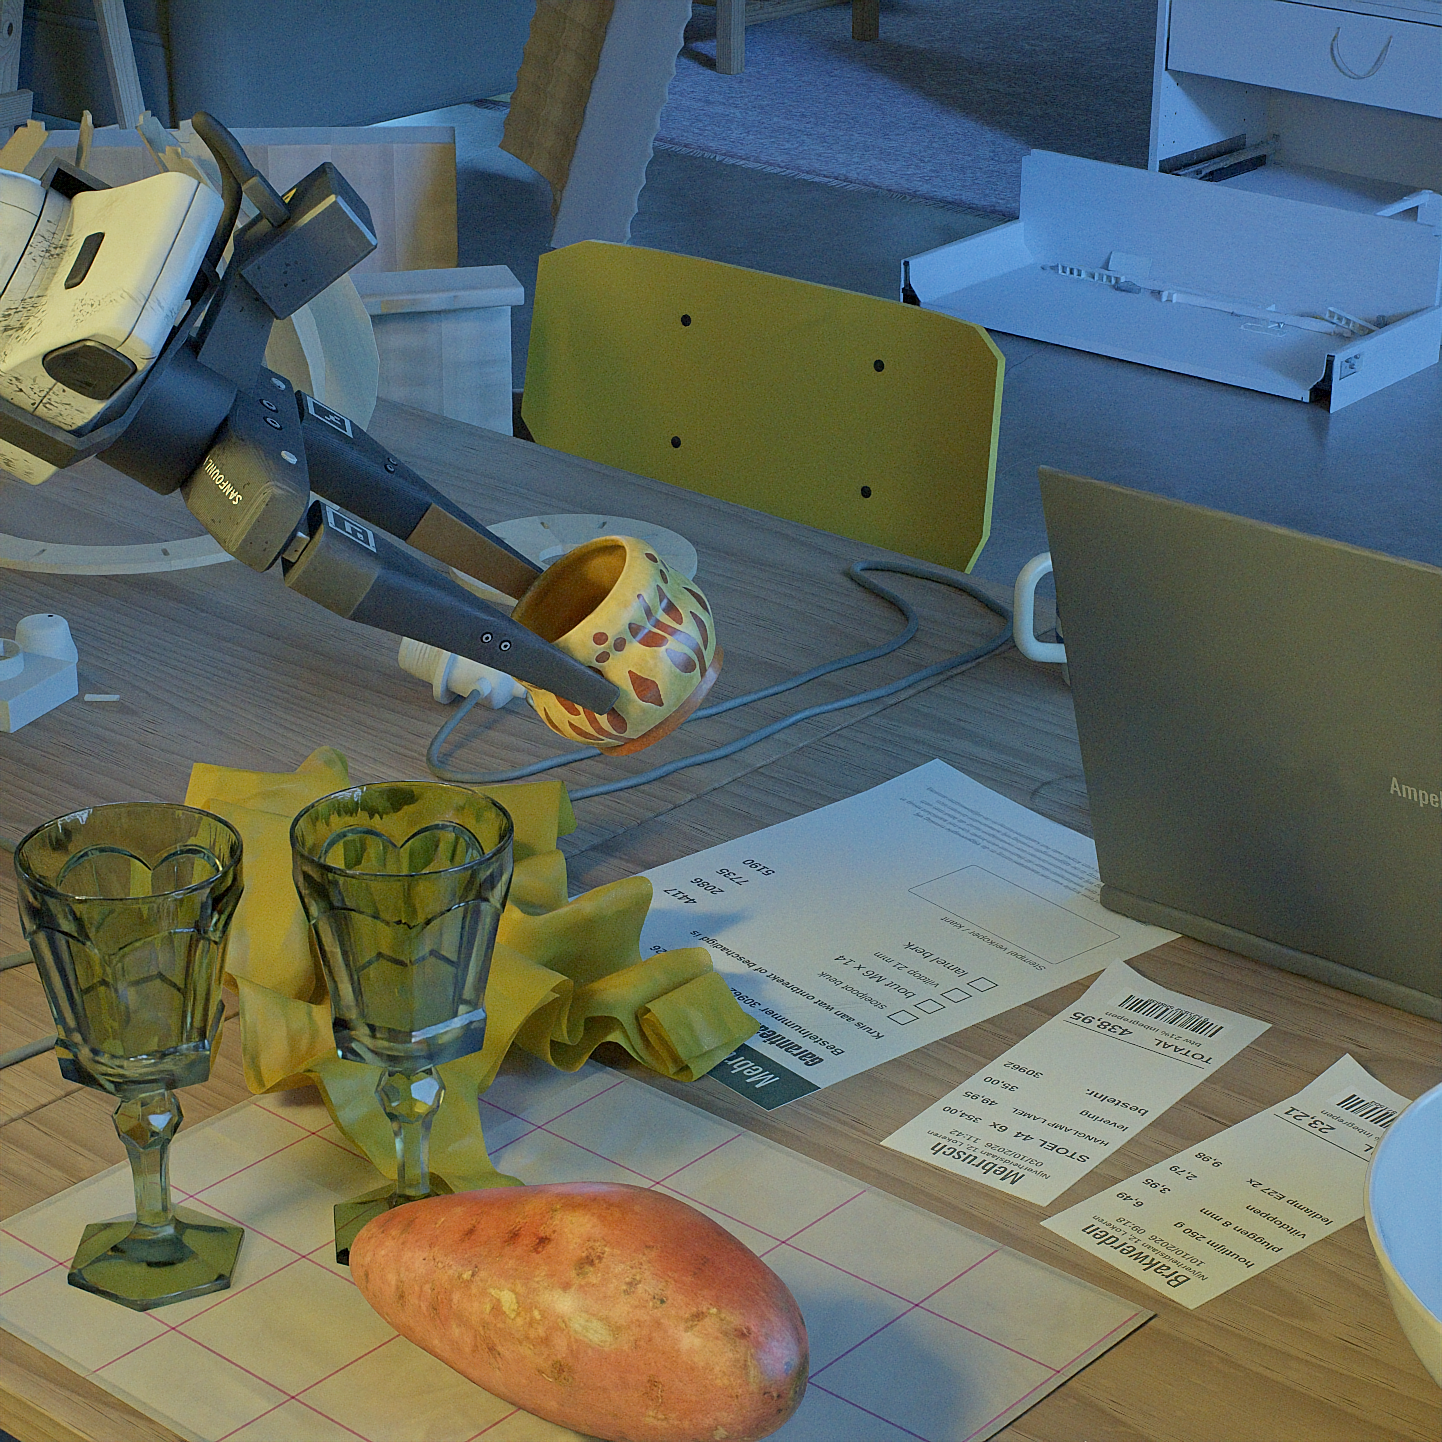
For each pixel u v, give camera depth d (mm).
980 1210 1319
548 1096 1396
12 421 1044
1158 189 5086
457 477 2118
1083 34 6958
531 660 1118
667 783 1690
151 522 2037
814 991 1486
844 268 5314
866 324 2286
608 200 2964
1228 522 1361
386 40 5530
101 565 1952
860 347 2293
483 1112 1383
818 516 2344
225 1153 1351
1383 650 1350
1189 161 5753
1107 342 4875
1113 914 1558
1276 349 4851
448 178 3358
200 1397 1195
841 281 5245
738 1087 1406
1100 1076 1417
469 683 1757
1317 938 1483
